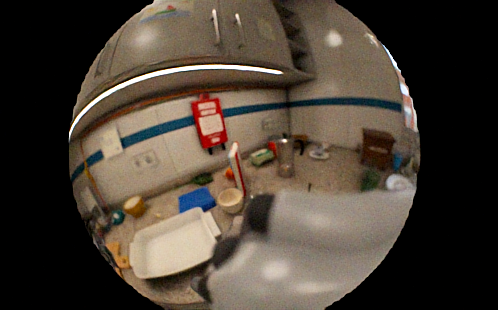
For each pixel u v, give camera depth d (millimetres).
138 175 453
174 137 537
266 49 358
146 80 257
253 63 381
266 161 667
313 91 710
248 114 760
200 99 538
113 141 331
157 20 115
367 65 275
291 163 492
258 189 468
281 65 422
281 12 424
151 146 475
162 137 501
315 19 339
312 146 799
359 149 531
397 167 222
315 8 244
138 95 333
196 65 292
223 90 623
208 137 596
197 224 321
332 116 658
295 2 302
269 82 735
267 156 662
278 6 351
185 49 218
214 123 597
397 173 215
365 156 387
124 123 364
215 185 551
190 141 591
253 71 476
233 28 262
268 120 862
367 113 423
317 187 392
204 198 433
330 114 666
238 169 382
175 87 441
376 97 325
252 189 475
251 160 681
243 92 698
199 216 339
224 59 310
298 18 431
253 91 738
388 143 249
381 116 336
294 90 849
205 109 552
